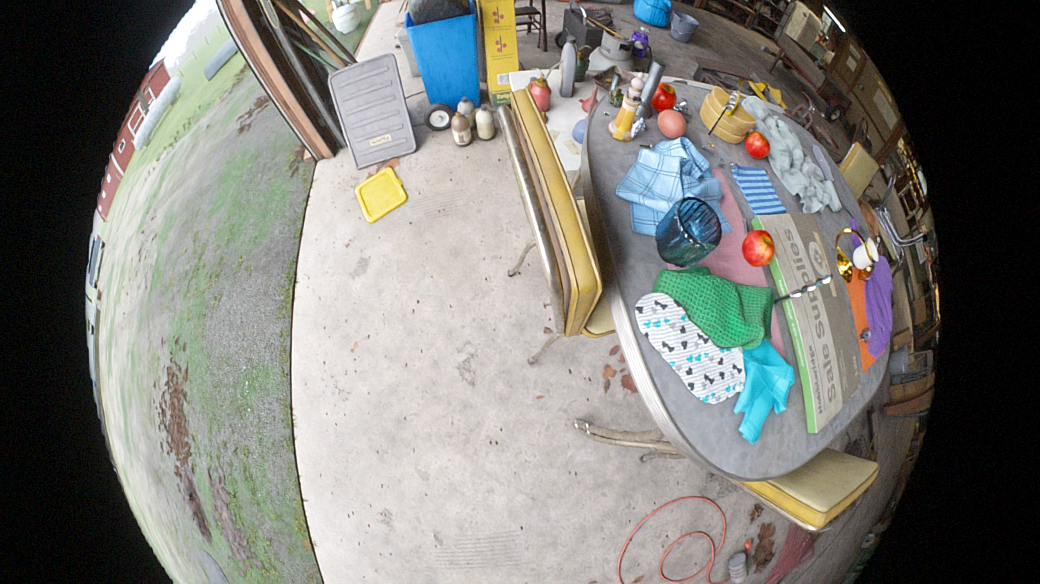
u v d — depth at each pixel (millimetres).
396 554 918
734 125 478
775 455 344
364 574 877
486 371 1138
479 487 1011
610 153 506
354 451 1040
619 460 1034
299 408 1082
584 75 987
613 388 1115
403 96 1238
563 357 1152
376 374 1133
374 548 921
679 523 941
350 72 1080
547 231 348
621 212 467
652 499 981
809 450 338
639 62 1771
